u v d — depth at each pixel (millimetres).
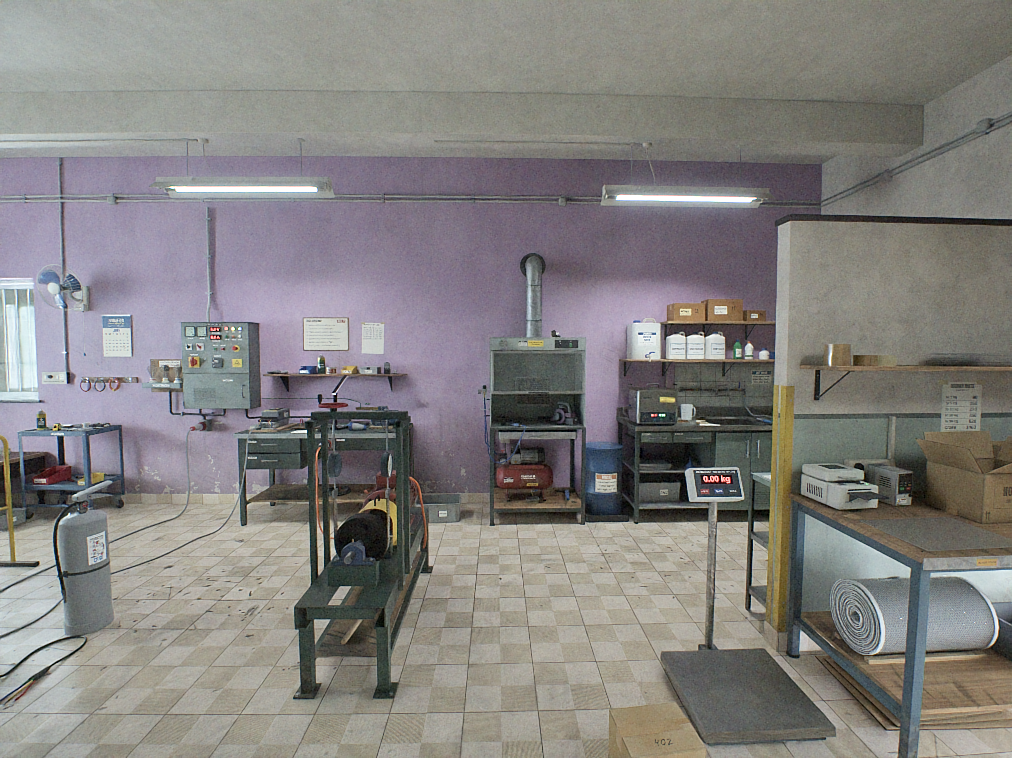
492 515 4022
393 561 2375
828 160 4494
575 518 4204
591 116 3383
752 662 2088
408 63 3013
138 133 3299
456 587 2954
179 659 2223
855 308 2225
